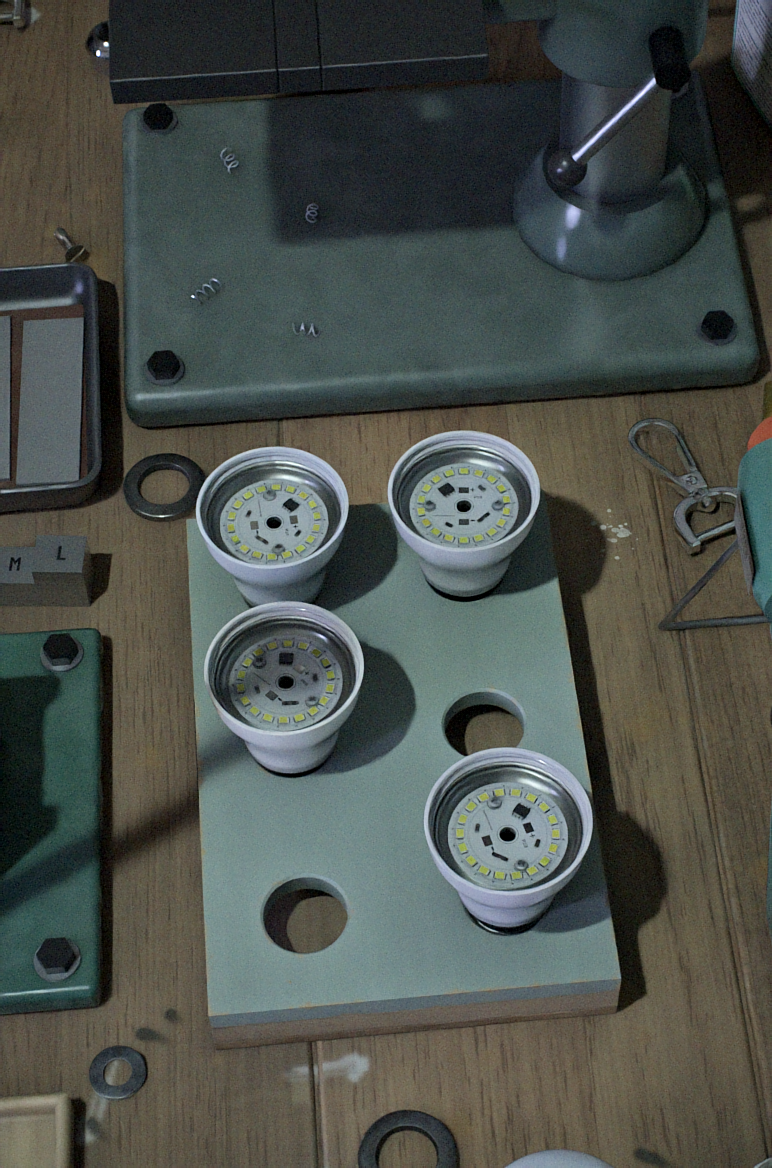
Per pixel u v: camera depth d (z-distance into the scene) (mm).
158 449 1001
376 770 874
